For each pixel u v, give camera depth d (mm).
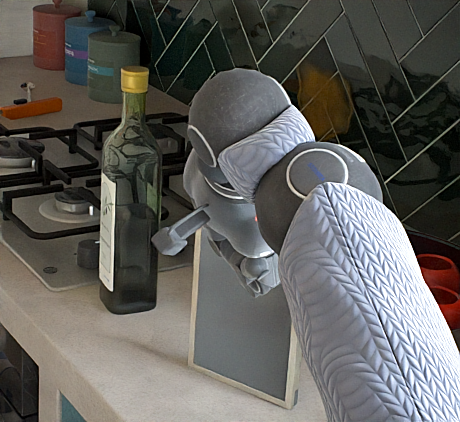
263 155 790
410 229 1682
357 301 702
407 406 658
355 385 678
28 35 2490
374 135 1726
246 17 1987
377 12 1685
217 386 1225
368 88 1724
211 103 818
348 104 1771
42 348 1322
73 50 2284
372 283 710
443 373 674
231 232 944
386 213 759
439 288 1358
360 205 751
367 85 1725
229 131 812
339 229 736
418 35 1614
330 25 1785
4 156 1789
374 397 667
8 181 1704
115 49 2157
